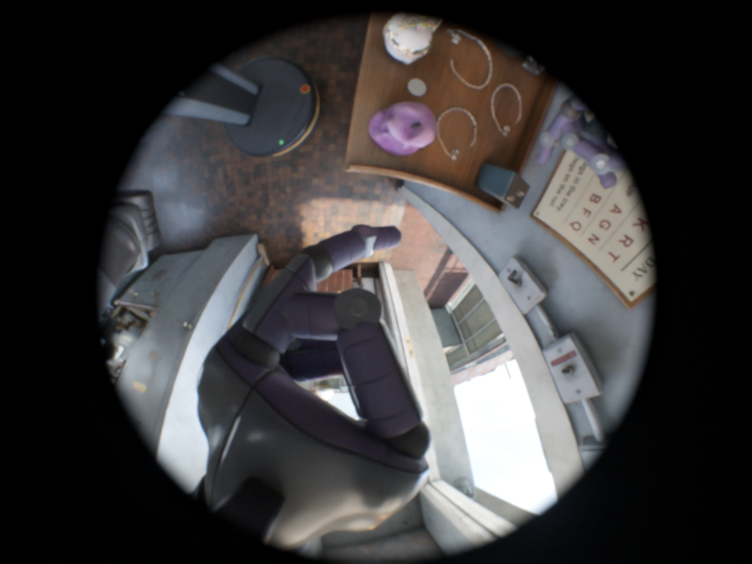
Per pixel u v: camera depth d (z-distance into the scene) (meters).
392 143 0.163
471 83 0.080
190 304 0.504
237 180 0.690
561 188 0.109
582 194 0.077
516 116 0.104
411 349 1.034
